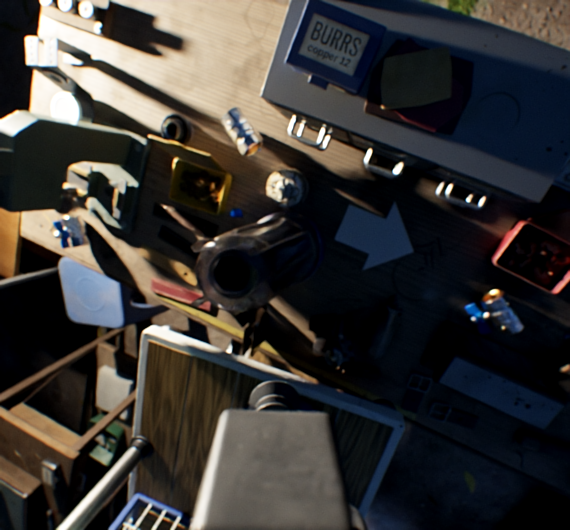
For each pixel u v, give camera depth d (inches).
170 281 27.21
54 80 22.79
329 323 22.72
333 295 24.08
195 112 22.94
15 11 58.33
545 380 21.26
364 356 24.77
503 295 20.09
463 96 14.35
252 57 21.08
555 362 21.56
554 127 13.94
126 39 22.74
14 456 45.28
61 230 25.70
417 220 21.31
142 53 22.73
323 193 22.30
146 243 26.80
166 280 27.28
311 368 26.14
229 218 24.45
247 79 21.52
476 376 19.32
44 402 85.58
